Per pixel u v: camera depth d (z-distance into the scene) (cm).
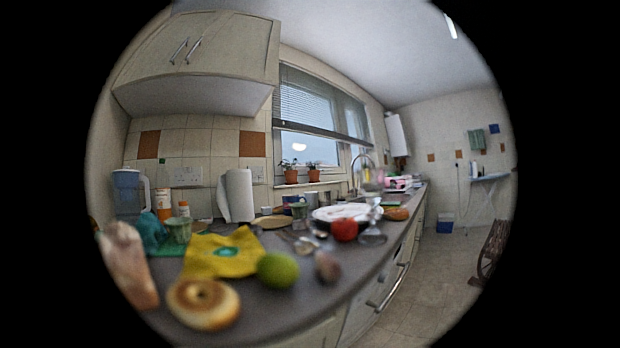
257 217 58.4
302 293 13.4
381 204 49.7
